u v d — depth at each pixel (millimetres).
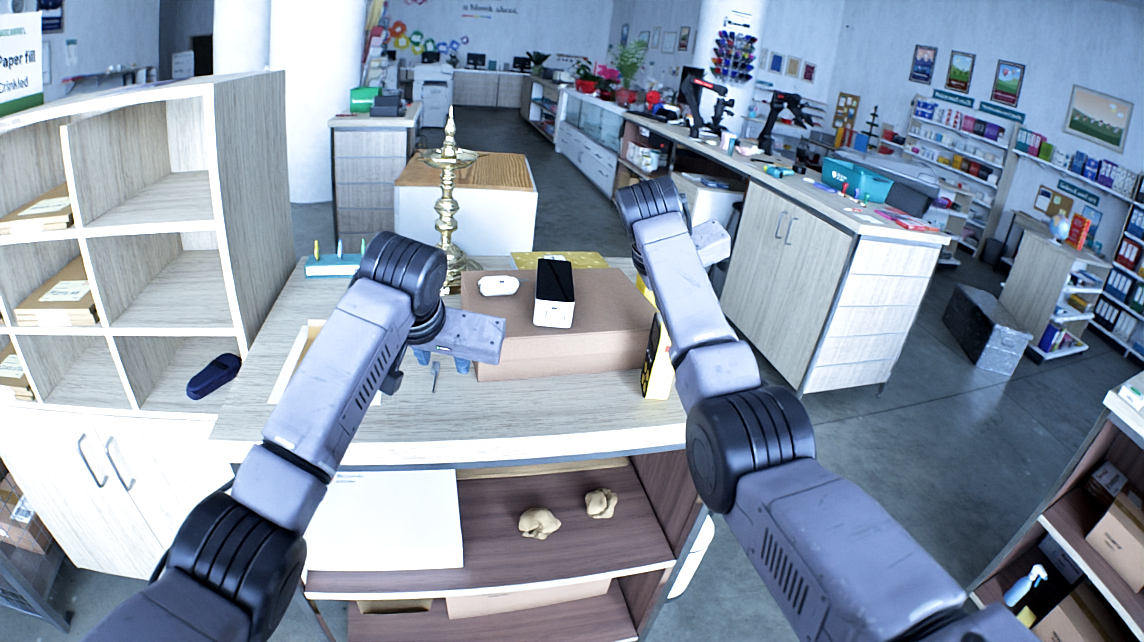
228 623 223
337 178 2668
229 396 597
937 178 2991
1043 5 4162
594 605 1167
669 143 3477
